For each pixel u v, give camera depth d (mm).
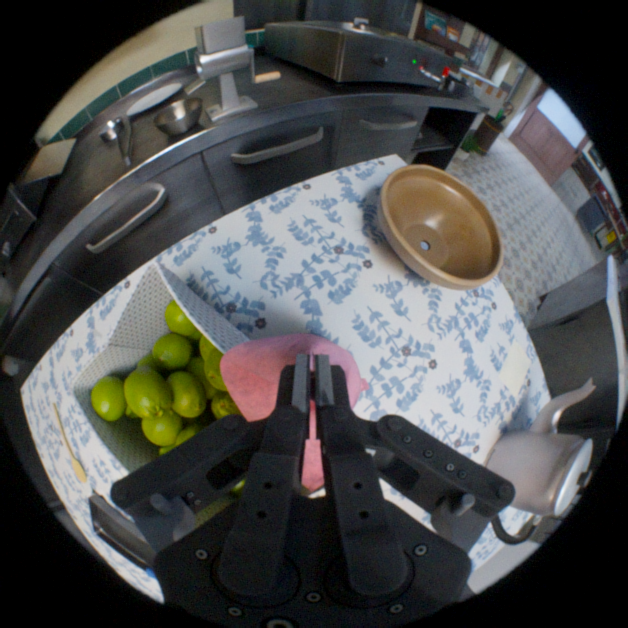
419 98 516
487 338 463
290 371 112
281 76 482
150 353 362
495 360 449
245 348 184
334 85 468
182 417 296
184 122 340
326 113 509
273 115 432
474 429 405
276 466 56
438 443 64
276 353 157
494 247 405
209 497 63
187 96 450
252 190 667
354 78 426
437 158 1162
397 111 581
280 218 512
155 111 431
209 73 266
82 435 341
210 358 258
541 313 1070
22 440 345
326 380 100
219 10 241
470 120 772
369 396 421
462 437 401
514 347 459
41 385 351
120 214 439
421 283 488
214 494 64
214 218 683
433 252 501
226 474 74
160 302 313
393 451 68
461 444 396
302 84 461
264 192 703
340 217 520
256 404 214
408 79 459
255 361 171
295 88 450
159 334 360
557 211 1781
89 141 419
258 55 576
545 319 958
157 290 290
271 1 268
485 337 463
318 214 520
